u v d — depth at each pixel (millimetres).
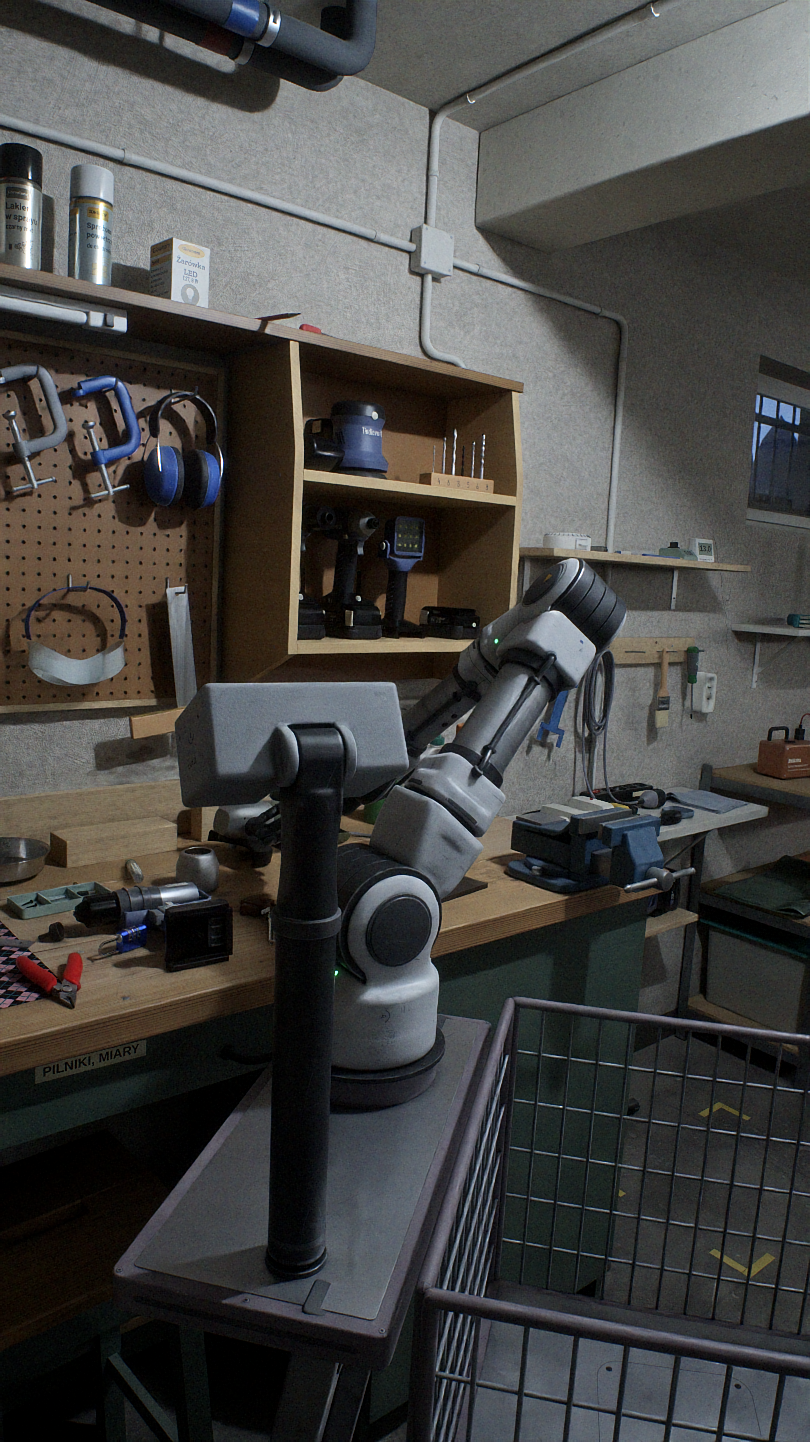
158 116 1571
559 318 2238
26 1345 1048
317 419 1781
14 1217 1190
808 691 3242
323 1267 721
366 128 1831
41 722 1598
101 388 1518
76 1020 1025
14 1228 1173
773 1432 606
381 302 1913
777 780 2768
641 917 1715
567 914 1529
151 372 1607
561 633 1078
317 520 1644
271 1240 714
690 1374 1043
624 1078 1115
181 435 1658
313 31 1459
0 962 1157
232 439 1722
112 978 1136
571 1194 1704
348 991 957
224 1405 1556
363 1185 825
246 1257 727
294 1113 690
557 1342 1084
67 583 1568
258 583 1676
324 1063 694
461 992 1441
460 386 1881
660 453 2548
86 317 1379
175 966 1163
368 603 1827
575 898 1536
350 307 1868
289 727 677
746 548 2876
